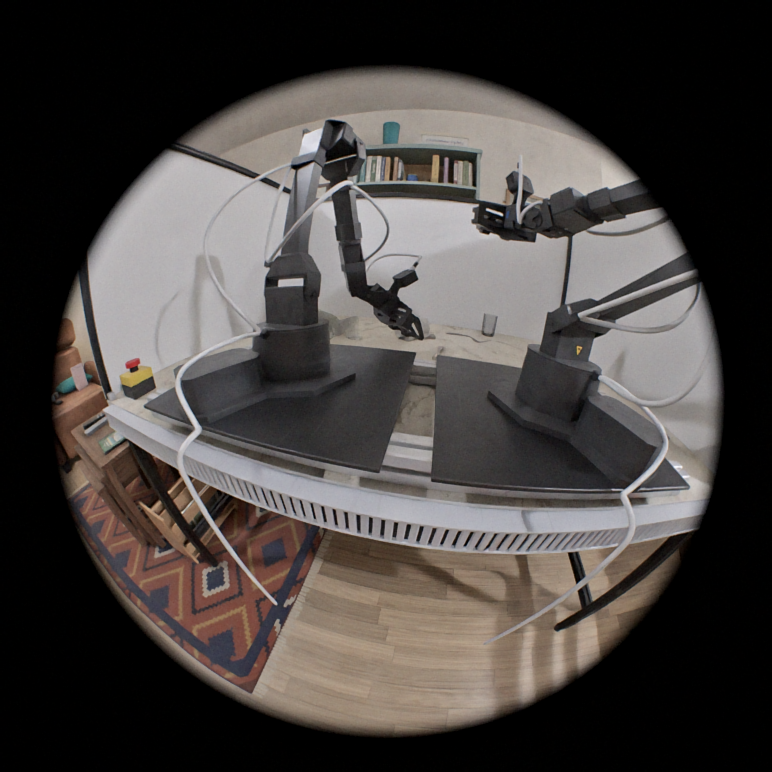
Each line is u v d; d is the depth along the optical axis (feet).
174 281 1.603
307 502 0.759
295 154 4.257
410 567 2.750
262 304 3.107
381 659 1.640
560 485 0.616
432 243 3.471
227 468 0.817
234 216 2.041
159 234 1.233
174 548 2.282
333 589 2.393
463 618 2.073
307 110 3.142
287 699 1.076
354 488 0.820
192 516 2.269
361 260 1.471
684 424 1.034
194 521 2.361
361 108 3.283
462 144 3.124
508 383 1.265
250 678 1.168
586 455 0.734
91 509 2.091
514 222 1.097
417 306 3.992
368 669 1.523
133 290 1.190
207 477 0.872
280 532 3.021
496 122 3.069
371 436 0.819
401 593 2.411
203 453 0.866
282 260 1.028
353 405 1.002
